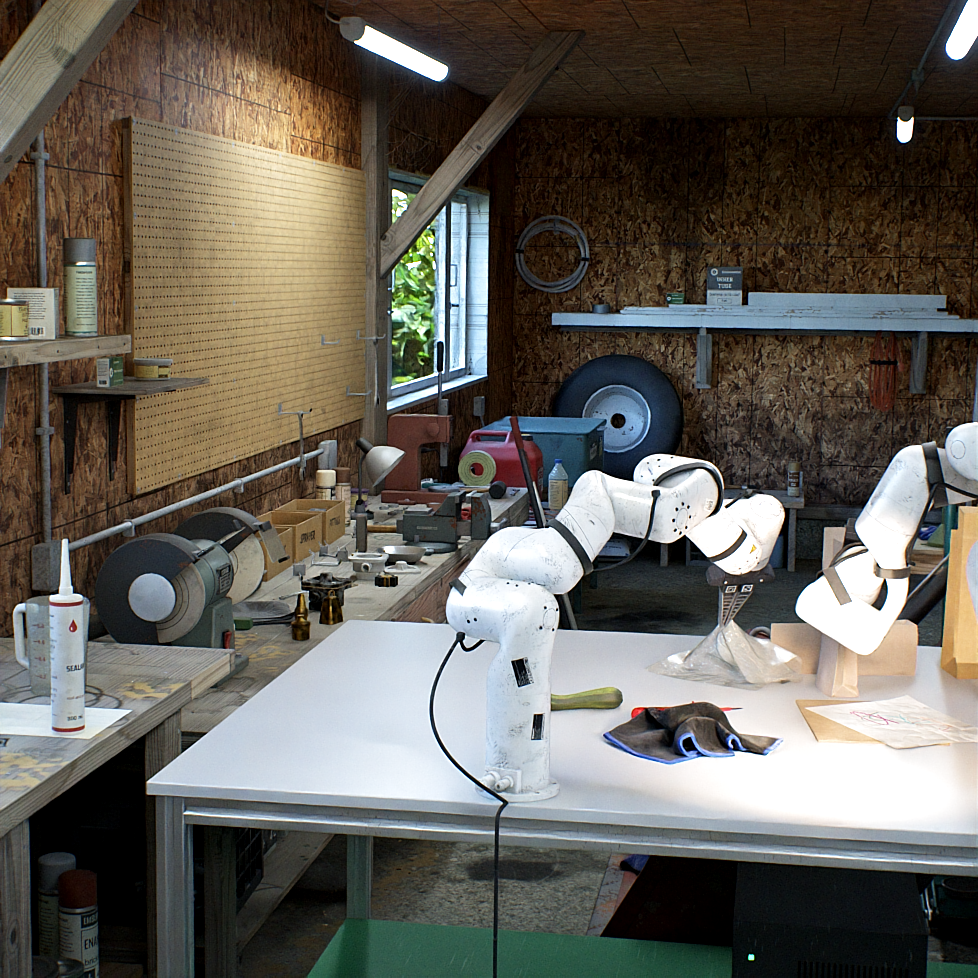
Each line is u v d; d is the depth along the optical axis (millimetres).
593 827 2530
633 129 10270
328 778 2657
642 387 10216
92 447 4188
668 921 3941
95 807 3618
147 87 4465
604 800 2563
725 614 3266
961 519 3224
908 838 2444
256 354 5374
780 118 10118
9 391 3729
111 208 4255
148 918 3086
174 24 4644
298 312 5820
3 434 3707
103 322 4229
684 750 2774
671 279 10336
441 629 3763
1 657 3206
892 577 2656
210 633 3729
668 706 3121
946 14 5931
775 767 2744
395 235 6774
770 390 10314
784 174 10151
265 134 5478
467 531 5509
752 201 10201
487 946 3727
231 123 5143
